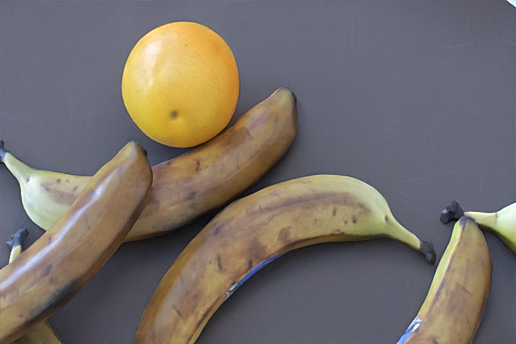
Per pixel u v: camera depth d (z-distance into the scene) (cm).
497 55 75.4
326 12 76.5
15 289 64.5
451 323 67.6
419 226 72.4
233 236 68.7
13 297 64.4
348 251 71.9
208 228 69.4
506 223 70.7
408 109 74.6
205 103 68.3
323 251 71.8
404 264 71.7
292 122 72.2
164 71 67.9
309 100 74.7
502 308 70.9
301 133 74.1
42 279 64.5
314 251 71.8
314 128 74.2
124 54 75.5
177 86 67.8
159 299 68.0
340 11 76.6
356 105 74.7
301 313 70.7
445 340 67.3
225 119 70.1
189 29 69.5
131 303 70.7
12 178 72.9
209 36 69.7
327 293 71.1
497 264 71.7
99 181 66.9
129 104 69.6
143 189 67.2
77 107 74.4
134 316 70.5
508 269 71.7
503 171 73.5
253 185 73.0
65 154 73.4
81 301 70.7
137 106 69.0
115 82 74.9
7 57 75.3
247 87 74.9
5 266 66.4
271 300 70.9
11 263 66.0
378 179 73.2
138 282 71.1
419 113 74.6
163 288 68.3
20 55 75.4
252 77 75.1
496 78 75.3
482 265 68.9
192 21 76.2
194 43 68.7
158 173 70.1
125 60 75.4
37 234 71.9
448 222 72.2
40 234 71.9
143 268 71.4
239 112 74.4
